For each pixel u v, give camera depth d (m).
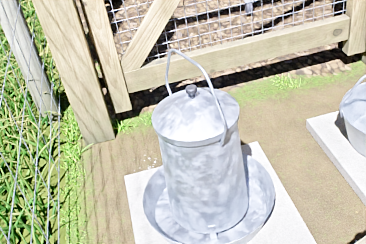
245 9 2.012
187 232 1.051
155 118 0.914
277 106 1.448
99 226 1.156
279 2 2.076
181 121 0.869
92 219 1.179
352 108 1.247
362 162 1.149
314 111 1.399
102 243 1.111
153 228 1.080
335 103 1.415
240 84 1.582
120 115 1.541
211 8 2.137
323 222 1.061
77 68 1.260
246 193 1.037
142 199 1.162
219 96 0.919
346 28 1.452
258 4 2.089
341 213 1.074
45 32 1.178
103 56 1.315
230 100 0.920
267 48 1.432
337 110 1.386
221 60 1.421
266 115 1.419
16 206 1.201
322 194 1.130
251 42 1.406
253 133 1.359
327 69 1.574
